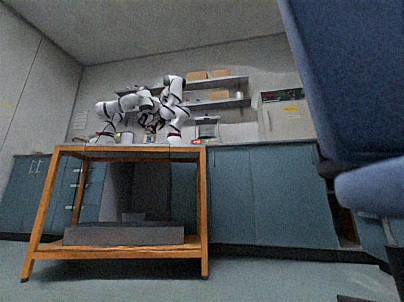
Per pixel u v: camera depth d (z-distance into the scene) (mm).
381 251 1095
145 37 2827
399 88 245
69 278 1086
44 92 2717
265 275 1132
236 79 2469
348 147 227
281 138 1769
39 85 2656
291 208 1476
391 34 287
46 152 2673
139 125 1855
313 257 1394
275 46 2695
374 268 1244
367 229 1205
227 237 1506
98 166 1995
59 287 978
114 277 1100
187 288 970
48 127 2731
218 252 1540
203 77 2517
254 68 2650
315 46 291
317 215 1423
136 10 2417
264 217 1496
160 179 2344
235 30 2706
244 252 1500
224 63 2792
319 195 1464
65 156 2136
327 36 293
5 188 2177
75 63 3296
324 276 1119
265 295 903
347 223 1553
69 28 2678
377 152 223
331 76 264
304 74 287
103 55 3190
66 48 3040
